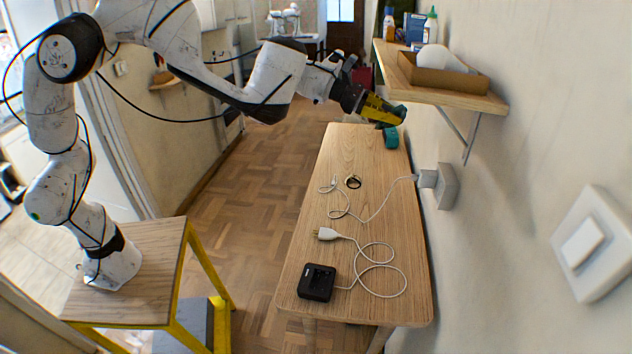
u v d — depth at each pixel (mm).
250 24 4078
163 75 1306
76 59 254
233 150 2560
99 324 480
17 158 1803
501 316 262
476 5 369
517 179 281
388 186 836
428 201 715
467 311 364
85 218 456
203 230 1685
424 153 802
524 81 258
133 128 1261
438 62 328
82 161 450
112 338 995
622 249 96
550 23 186
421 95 326
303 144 2602
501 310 266
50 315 732
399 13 918
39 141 320
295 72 461
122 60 1078
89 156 483
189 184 1898
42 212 335
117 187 1361
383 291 535
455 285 439
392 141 1000
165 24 318
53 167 382
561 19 166
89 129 1105
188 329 891
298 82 493
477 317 325
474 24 392
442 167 541
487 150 375
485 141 383
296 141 2658
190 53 368
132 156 1267
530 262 229
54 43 220
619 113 115
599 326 111
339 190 828
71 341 778
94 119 1074
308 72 520
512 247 274
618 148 119
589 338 116
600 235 115
